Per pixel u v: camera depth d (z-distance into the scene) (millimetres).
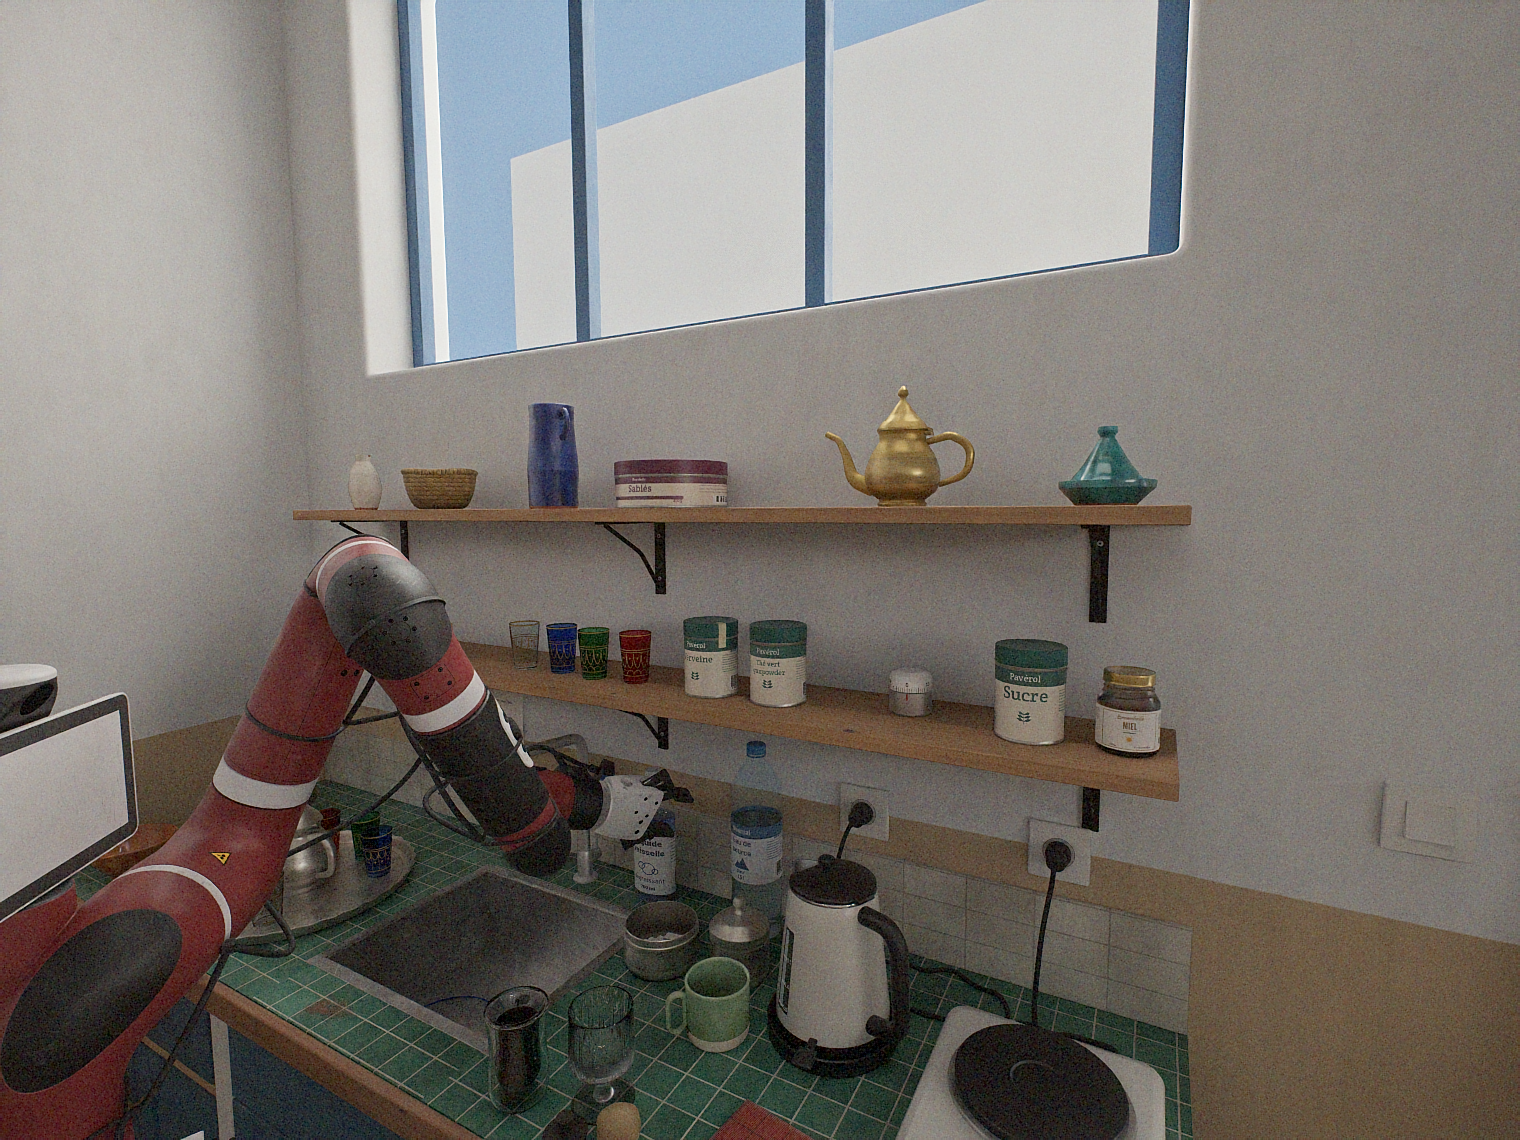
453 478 1448
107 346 1535
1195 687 963
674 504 1132
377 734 1843
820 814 1248
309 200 1806
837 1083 913
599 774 1246
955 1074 827
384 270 1785
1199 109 911
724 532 1297
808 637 1233
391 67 1781
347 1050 973
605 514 1169
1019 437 1044
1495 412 802
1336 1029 917
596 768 1252
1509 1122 844
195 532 1688
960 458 1087
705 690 1143
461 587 1646
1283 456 897
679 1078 922
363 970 1229
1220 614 942
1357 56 835
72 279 1482
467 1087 910
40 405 1447
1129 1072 846
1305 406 883
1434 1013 869
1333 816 901
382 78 1762
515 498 1542
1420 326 827
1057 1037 880
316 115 1766
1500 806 826
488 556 1596
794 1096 893
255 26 1758
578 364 1430
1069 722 1009
